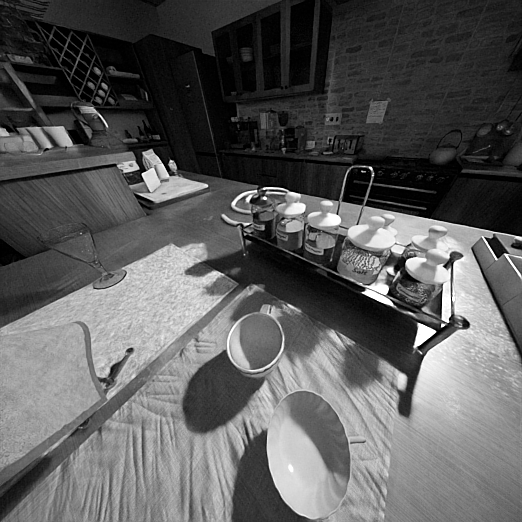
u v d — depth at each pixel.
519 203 1.323
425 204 1.637
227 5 2.189
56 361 0.175
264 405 0.242
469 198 1.465
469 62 1.434
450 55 1.464
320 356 0.290
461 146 1.699
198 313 0.360
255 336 0.305
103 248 0.572
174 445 0.214
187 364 0.286
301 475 0.186
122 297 0.399
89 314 0.365
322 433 0.211
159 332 0.329
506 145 1.505
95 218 0.652
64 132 0.905
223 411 0.238
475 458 0.200
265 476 0.193
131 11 2.558
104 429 0.227
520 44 1.135
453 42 1.426
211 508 0.178
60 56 2.016
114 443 0.217
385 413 0.232
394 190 1.720
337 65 1.900
